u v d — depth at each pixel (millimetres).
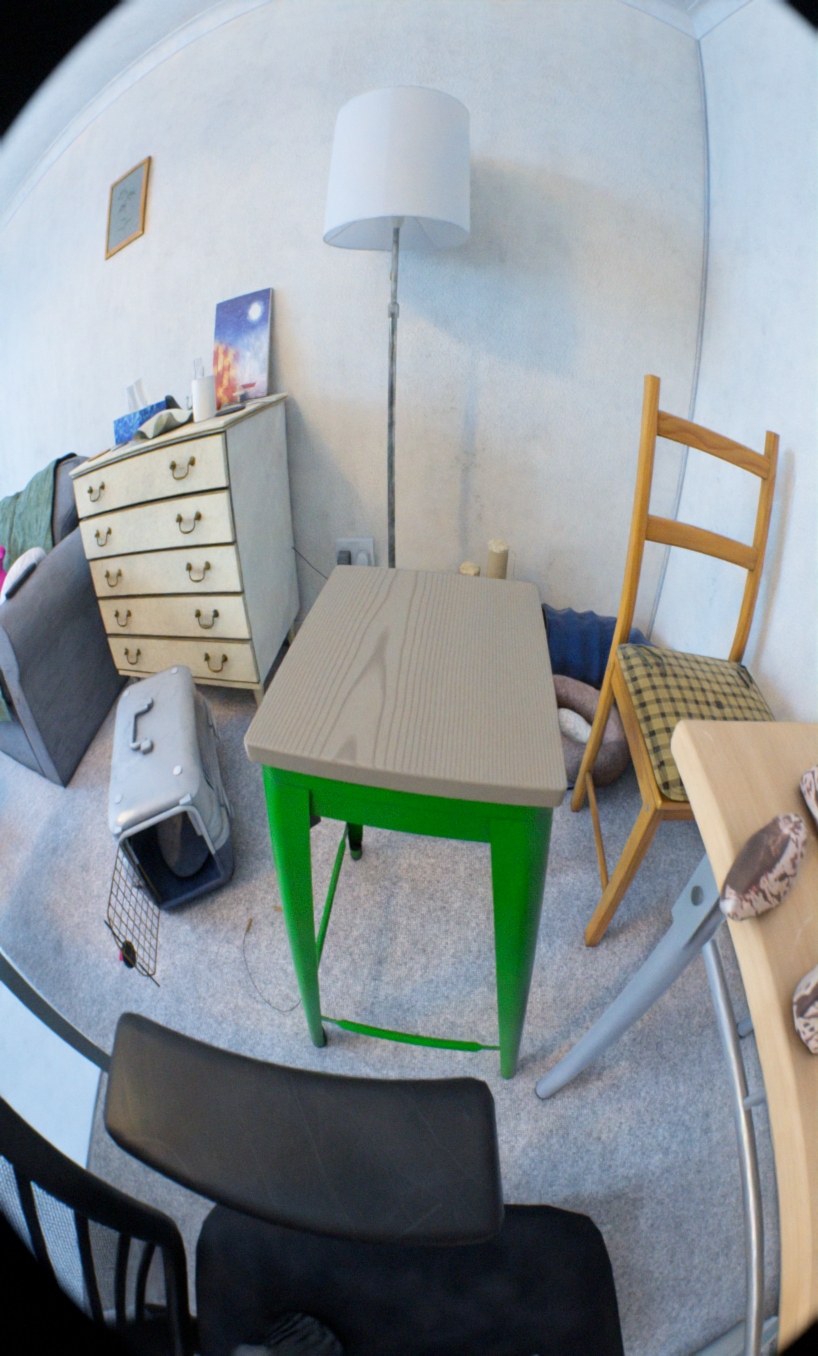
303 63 561
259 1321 100
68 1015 498
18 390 904
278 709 386
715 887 245
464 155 639
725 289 835
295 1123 141
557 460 1320
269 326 1060
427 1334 130
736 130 467
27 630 739
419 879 1001
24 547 965
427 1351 114
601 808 1174
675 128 643
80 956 625
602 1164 519
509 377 1194
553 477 1349
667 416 695
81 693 1078
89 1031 506
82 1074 315
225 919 845
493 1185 131
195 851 924
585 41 509
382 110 503
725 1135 486
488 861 1048
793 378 634
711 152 637
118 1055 129
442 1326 138
